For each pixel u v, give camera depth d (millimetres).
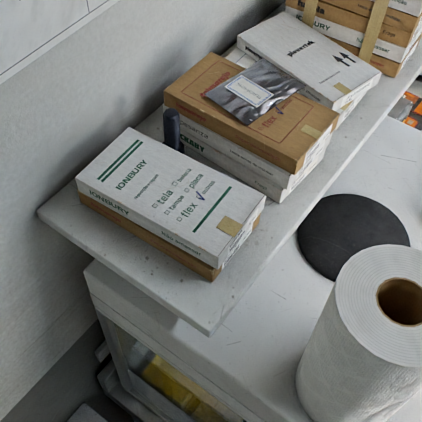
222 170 646
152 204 553
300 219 608
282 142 577
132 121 679
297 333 629
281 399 583
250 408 625
